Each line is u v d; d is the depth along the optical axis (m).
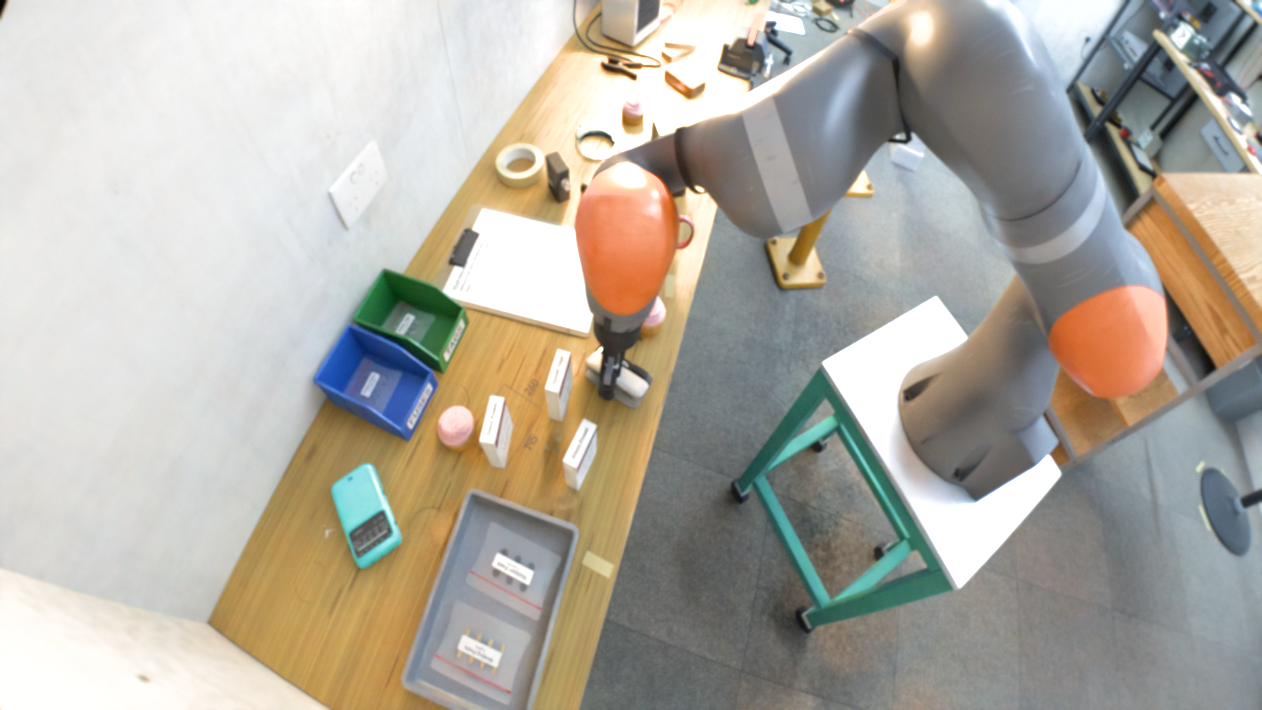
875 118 0.438
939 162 2.548
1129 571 1.496
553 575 0.657
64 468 0.344
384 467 0.704
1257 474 1.736
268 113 0.497
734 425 1.637
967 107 0.336
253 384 0.585
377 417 0.687
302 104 0.543
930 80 0.359
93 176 0.322
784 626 1.346
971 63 0.326
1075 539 1.545
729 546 1.443
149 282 0.405
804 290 1.957
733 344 1.793
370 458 0.707
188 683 0.369
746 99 0.450
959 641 1.354
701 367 1.732
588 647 0.622
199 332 0.482
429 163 0.865
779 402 1.697
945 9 0.353
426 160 0.853
